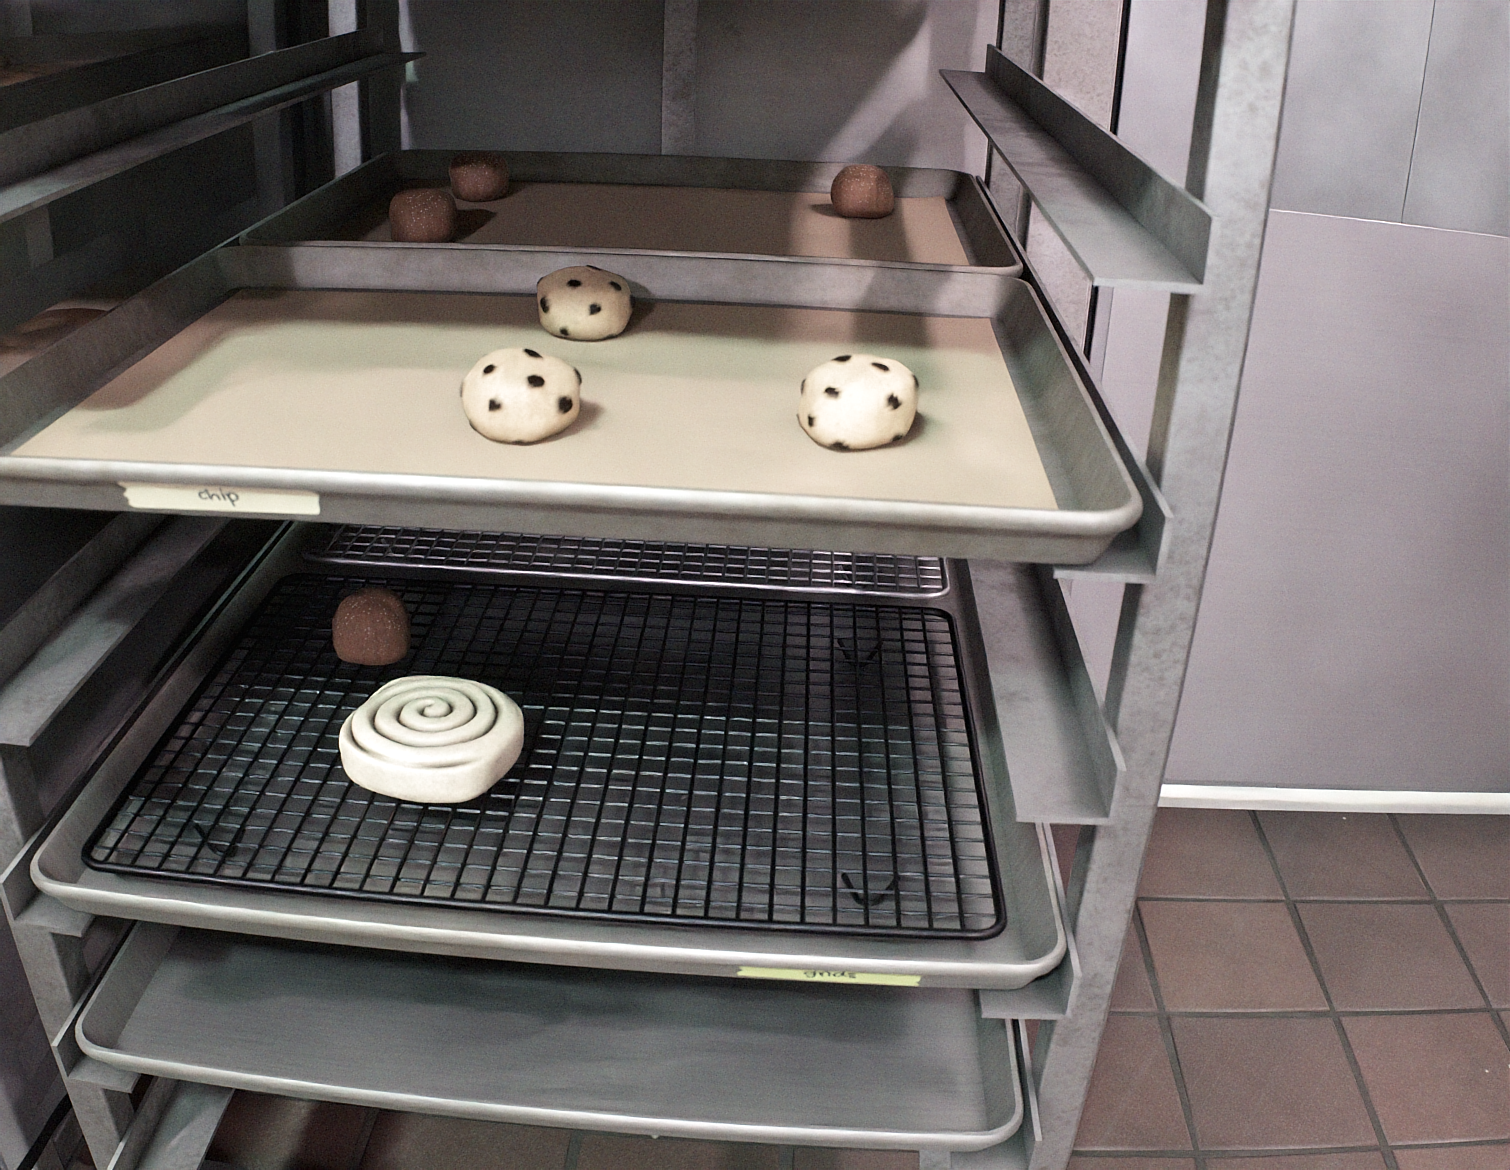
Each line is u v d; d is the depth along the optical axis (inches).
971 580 27.22
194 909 21.85
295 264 29.59
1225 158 16.96
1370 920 48.97
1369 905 49.78
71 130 22.83
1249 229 17.34
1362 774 54.80
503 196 39.15
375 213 36.76
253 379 23.85
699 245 34.13
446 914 23.40
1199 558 19.42
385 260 29.52
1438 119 43.34
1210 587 51.39
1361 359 47.18
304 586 32.73
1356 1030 43.69
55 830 23.27
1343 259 45.65
